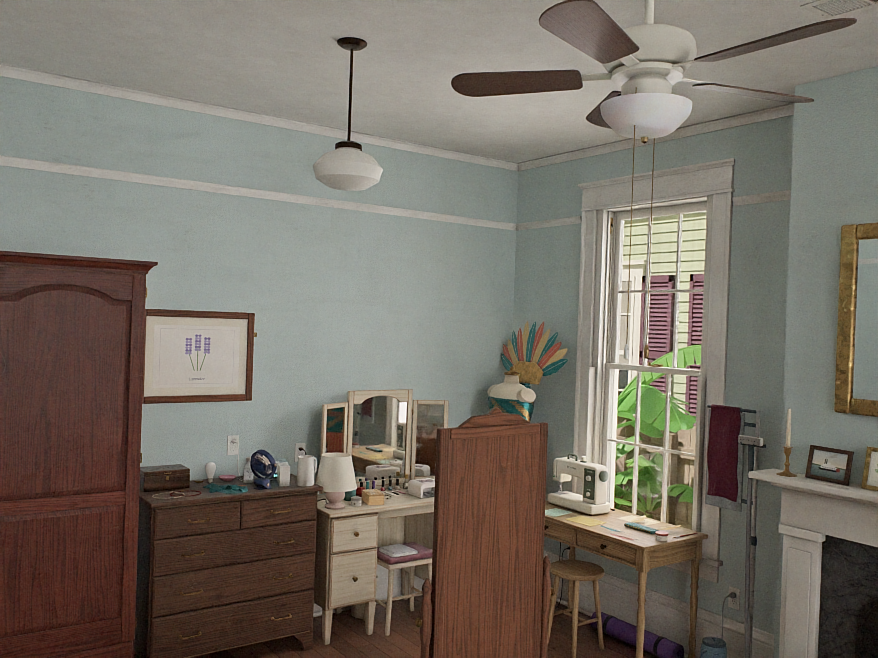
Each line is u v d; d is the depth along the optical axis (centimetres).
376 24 320.2
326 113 461.6
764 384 421.3
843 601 353.2
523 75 214.8
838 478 348.3
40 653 352.5
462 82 221.6
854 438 352.2
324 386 500.0
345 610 508.4
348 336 509.0
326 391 500.9
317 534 462.8
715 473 425.0
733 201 437.3
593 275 521.7
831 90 364.6
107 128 421.6
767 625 416.5
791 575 369.1
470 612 270.3
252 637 425.0
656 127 203.7
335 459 456.4
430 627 259.9
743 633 425.3
